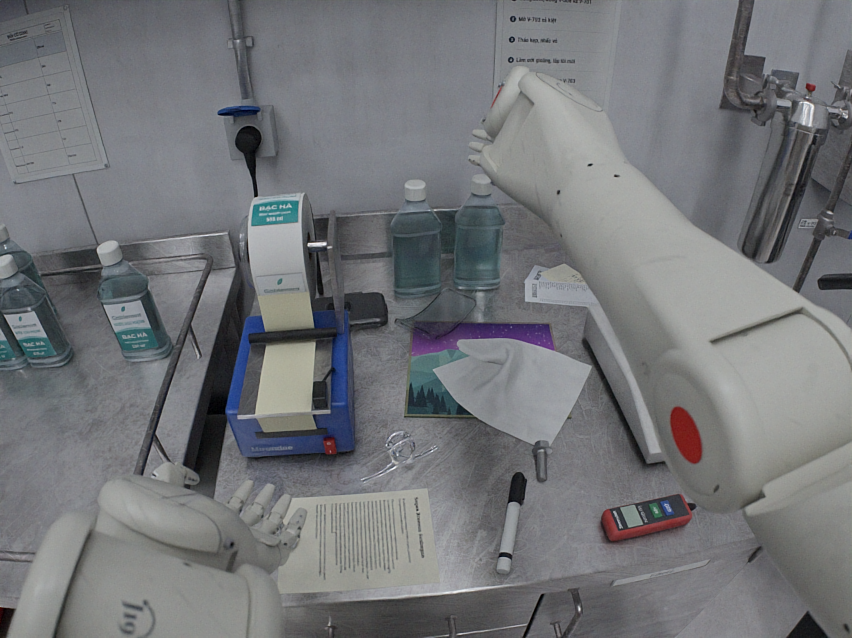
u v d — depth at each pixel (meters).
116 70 0.825
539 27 0.864
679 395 0.242
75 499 0.616
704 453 0.229
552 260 1.046
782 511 0.180
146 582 0.171
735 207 1.143
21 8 0.718
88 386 0.781
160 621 0.163
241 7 0.794
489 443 0.700
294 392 0.630
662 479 0.643
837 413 0.205
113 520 0.223
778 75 0.819
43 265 0.977
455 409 0.743
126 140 0.909
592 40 0.884
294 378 0.648
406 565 0.566
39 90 0.814
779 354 0.216
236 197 1.016
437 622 0.668
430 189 1.054
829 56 0.911
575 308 0.924
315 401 0.603
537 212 0.410
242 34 0.803
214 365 0.854
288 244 0.634
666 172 1.073
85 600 0.152
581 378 0.789
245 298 1.169
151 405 0.752
